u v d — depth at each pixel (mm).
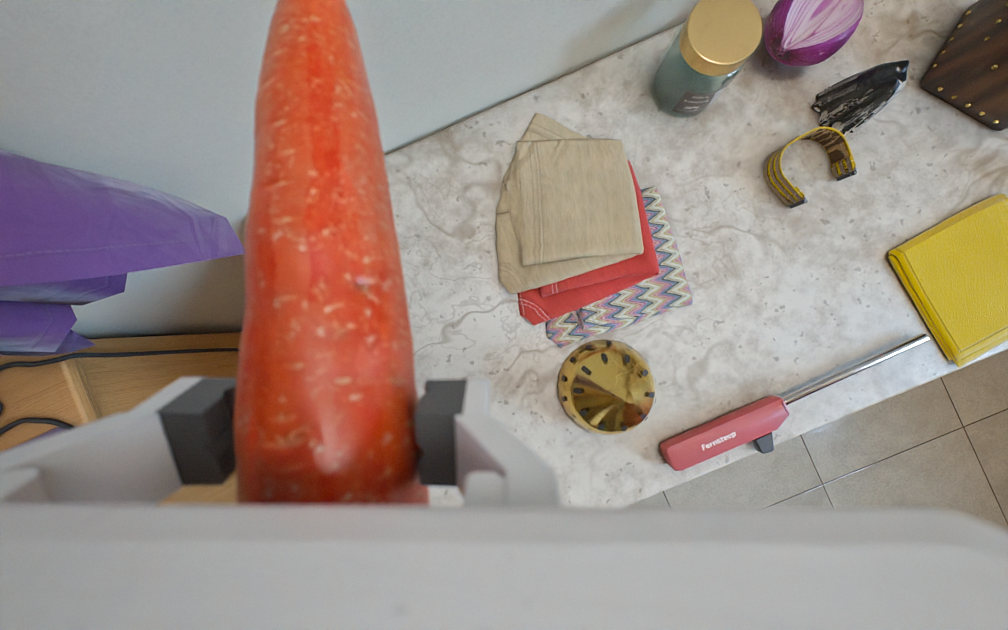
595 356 372
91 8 190
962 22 387
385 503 78
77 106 233
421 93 352
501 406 407
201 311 658
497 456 65
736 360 400
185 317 654
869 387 395
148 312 571
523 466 63
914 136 396
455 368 409
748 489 1177
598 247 376
